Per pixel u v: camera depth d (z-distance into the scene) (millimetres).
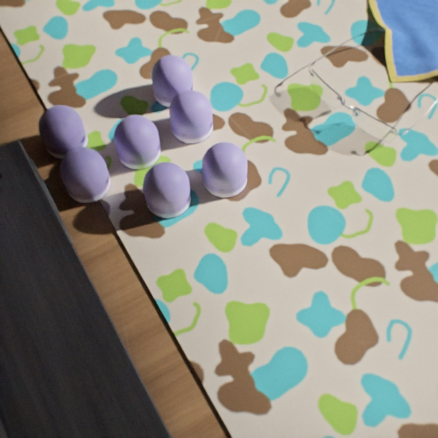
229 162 587
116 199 624
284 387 520
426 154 643
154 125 628
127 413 388
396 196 617
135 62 724
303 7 765
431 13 751
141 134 609
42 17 768
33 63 727
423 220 601
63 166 594
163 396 522
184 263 584
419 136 655
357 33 739
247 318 553
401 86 693
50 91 703
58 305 428
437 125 662
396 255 582
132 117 617
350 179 629
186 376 530
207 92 696
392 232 595
